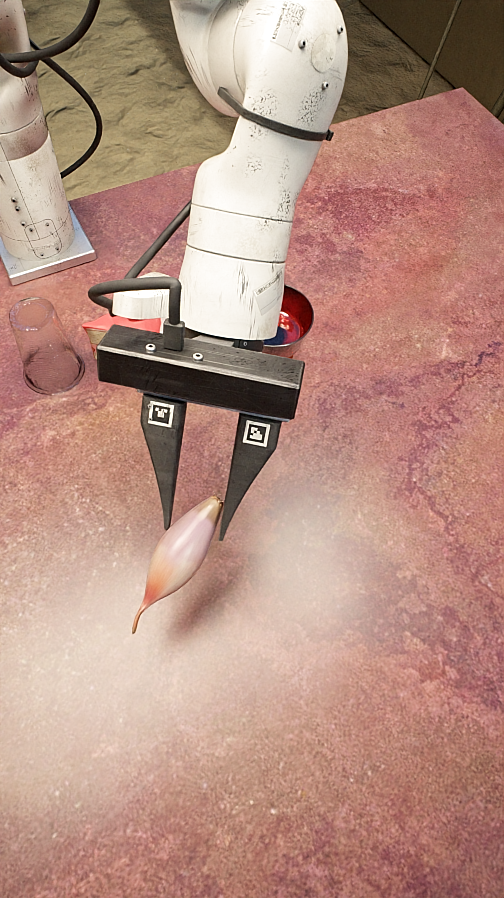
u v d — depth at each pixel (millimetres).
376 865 502
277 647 582
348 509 654
